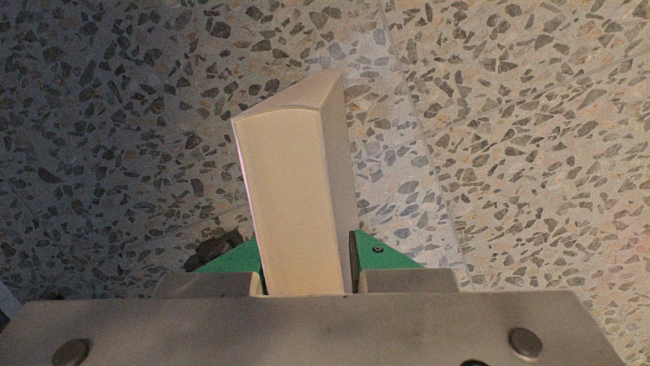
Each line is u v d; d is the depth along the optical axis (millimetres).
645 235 303
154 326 75
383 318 77
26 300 361
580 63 255
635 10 242
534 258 316
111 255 336
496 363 69
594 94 263
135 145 294
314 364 69
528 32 250
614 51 252
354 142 285
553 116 270
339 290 110
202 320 76
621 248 308
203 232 322
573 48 252
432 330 75
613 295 326
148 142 293
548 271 320
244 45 262
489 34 251
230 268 109
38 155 302
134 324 76
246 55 264
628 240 305
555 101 266
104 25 261
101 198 314
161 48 265
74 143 296
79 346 69
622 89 261
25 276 350
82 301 80
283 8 251
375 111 275
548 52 254
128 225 323
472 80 263
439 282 99
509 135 277
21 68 275
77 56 270
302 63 264
